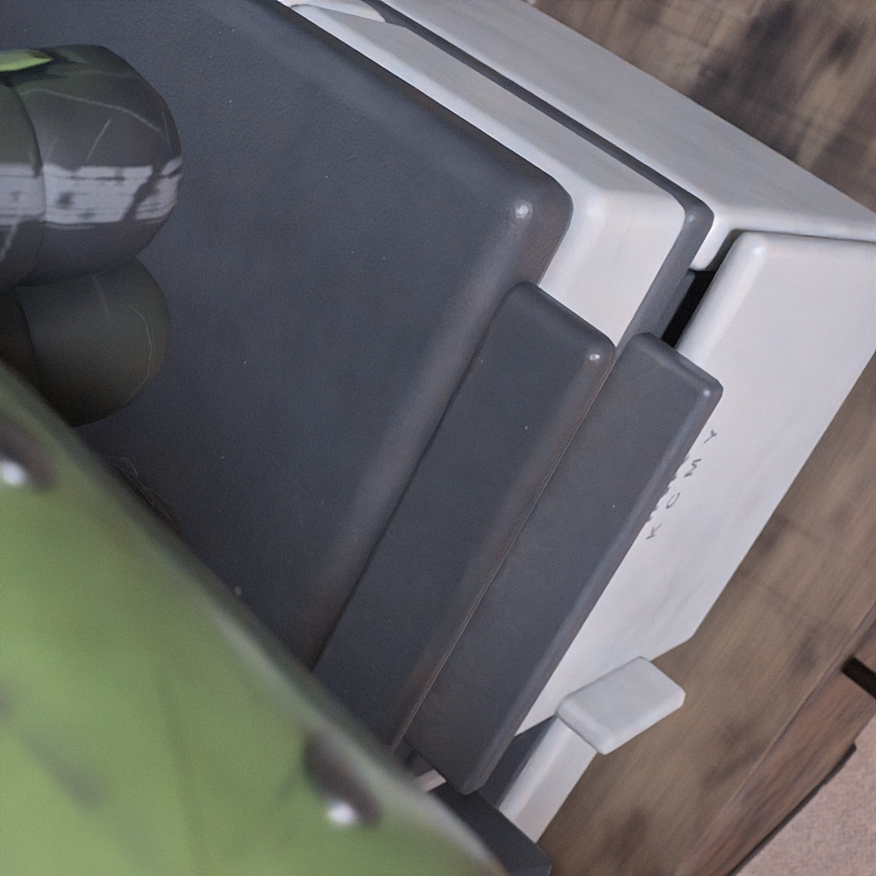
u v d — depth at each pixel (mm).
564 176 183
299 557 191
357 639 192
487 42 256
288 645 195
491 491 177
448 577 182
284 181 186
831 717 717
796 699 352
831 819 1121
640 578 274
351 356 182
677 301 226
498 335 174
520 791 339
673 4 350
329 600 191
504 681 236
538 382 171
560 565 227
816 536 344
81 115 75
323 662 196
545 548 228
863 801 1104
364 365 181
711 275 232
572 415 171
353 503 185
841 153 330
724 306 219
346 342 183
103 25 203
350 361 183
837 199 300
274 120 186
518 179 168
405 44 212
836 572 342
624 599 275
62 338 91
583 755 357
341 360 183
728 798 366
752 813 707
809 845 1135
